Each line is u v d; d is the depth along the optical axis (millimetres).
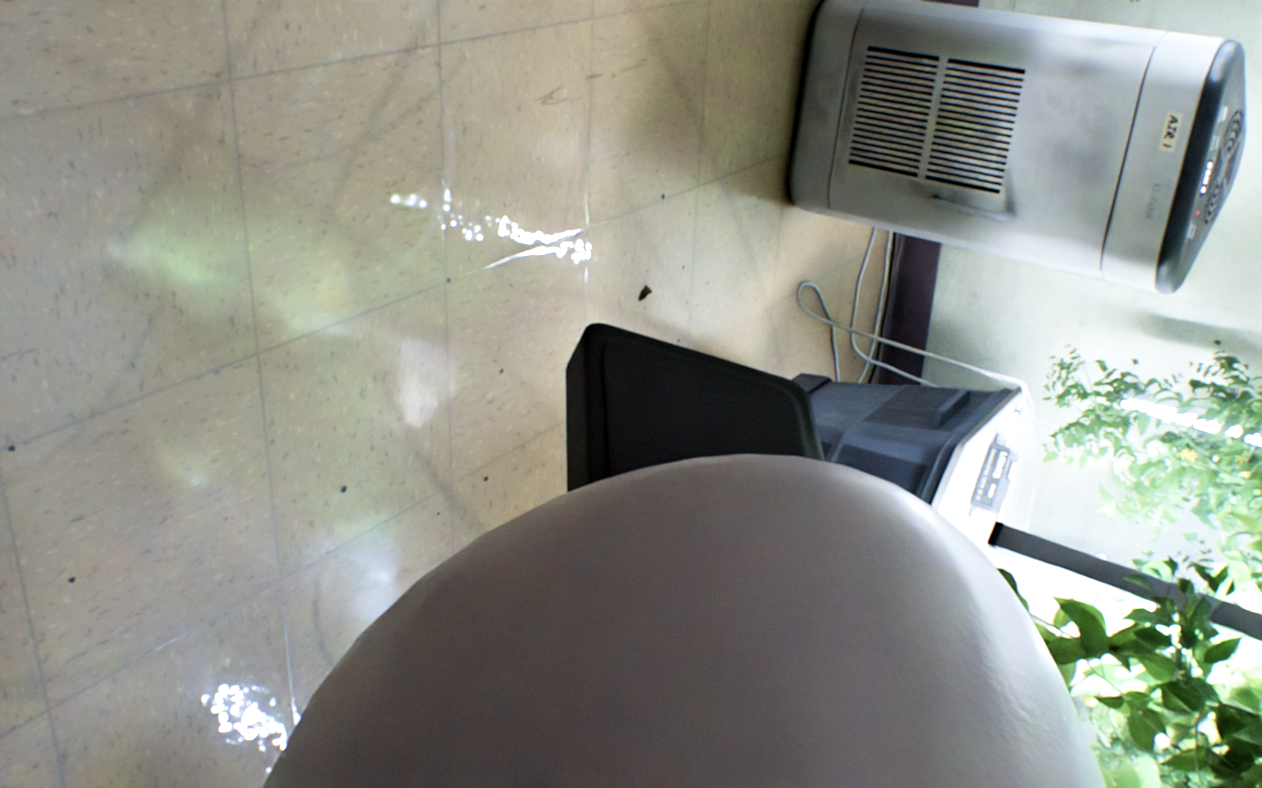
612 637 59
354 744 65
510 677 60
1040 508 2919
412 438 1652
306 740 72
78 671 1310
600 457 86
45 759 1307
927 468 2040
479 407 1754
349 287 1479
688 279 2138
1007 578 1719
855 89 2207
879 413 2217
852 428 2164
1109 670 1847
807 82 2257
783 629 57
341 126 1399
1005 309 2806
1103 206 2009
